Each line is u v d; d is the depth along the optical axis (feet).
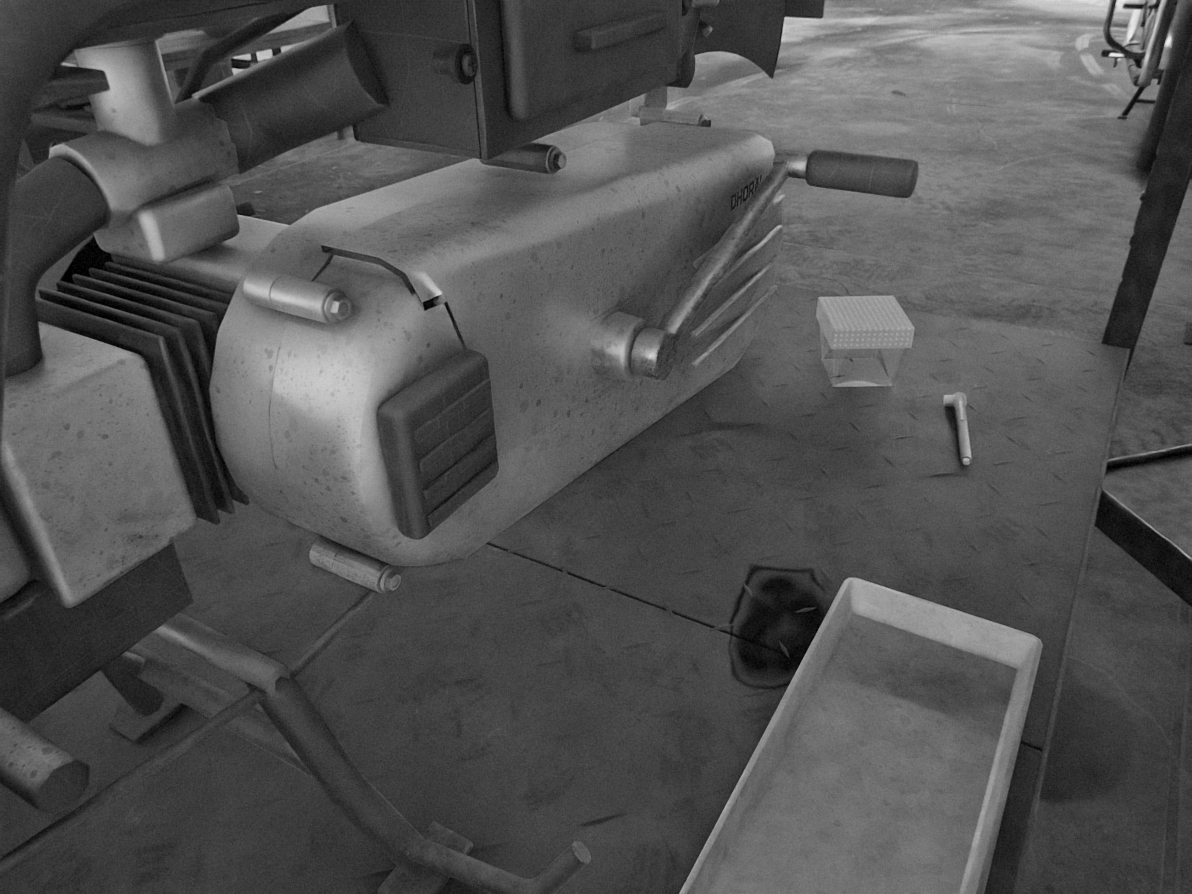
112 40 0.942
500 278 1.407
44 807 1.020
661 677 2.289
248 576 2.659
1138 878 3.250
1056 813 3.478
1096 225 8.887
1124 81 14.322
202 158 1.412
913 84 14.537
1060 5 21.473
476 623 2.470
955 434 3.209
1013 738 1.985
